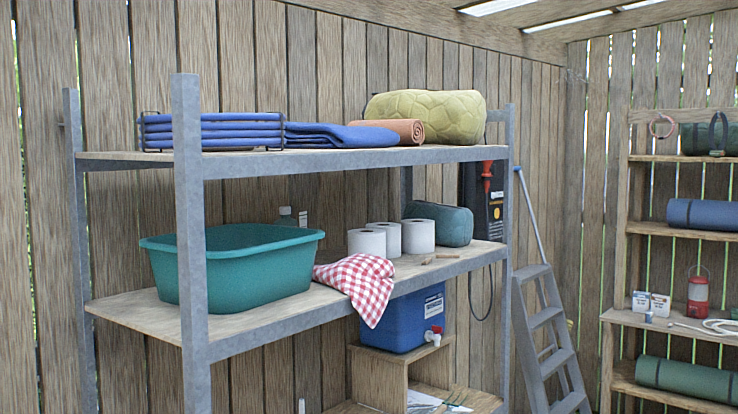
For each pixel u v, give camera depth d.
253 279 1.266
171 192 1.562
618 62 3.434
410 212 2.063
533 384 2.780
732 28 3.066
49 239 1.330
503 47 3.005
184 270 1.047
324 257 1.827
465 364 2.871
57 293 1.351
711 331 2.839
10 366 1.283
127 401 1.502
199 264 1.052
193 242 1.040
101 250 1.424
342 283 1.409
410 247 1.877
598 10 2.886
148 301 1.345
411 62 2.363
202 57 1.609
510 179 1.998
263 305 1.308
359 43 2.109
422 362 2.229
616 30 3.449
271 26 1.790
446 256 1.802
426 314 2.034
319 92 1.969
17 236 1.277
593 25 3.528
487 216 2.217
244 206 1.754
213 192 1.666
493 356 3.116
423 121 1.857
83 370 1.340
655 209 3.379
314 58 1.941
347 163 1.349
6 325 1.272
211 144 1.179
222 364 1.729
